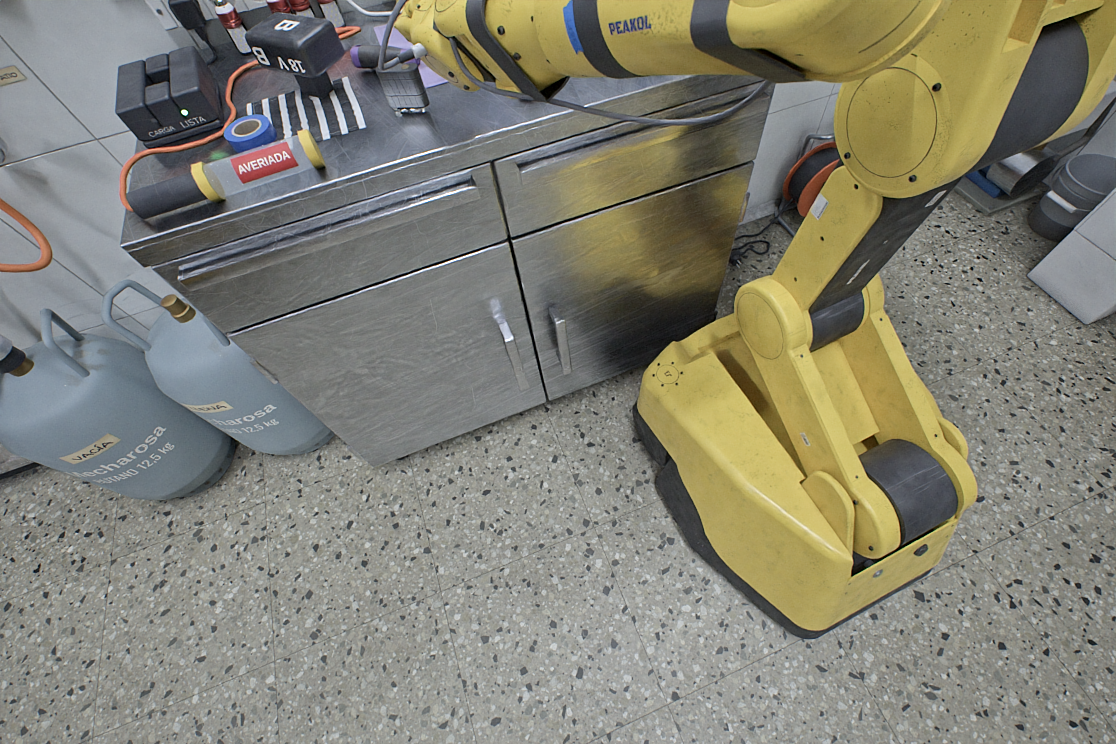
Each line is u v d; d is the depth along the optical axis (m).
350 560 1.270
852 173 0.579
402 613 1.197
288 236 0.675
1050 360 1.432
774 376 0.911
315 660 1.156
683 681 1.087
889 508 0.802
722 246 1.075
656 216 0.927
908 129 0.495
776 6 0.213
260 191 0.645
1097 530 1.189
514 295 0.954
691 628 1.139
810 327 0.830
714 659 1.104
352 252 0.745
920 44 0.454
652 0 0.269
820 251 0.726
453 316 0.937
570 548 1.251
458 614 1.188
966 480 0.824
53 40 0.797
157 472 1.211
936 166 0.484
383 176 0.666
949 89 0.446
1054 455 1.289
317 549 1.290
